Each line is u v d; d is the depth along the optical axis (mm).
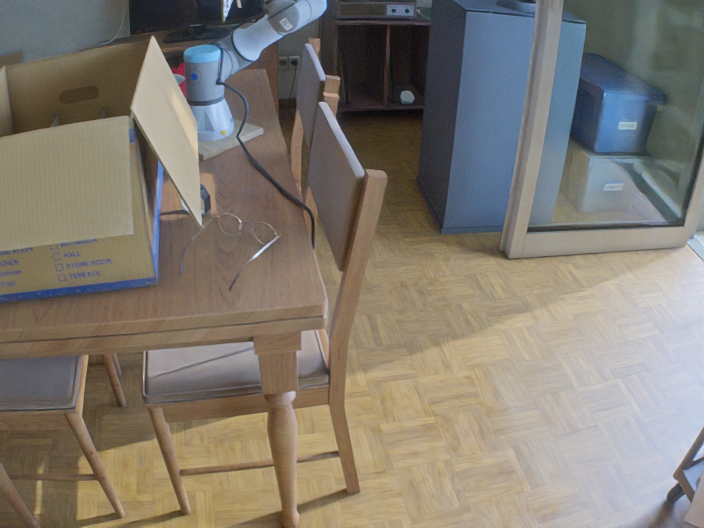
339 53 3107
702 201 2462
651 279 2298
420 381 1826
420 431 1664
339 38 3406
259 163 1307
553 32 1850
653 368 1867
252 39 1341
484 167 2361
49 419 1125
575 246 2390
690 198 2365
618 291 2225
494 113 2231
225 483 1488
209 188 1210
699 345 1958
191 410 1190
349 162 1046
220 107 1351
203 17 2933
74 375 1163
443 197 2465
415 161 3069
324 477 1524
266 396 1113
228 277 969
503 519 1414
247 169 1282
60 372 1158
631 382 1816
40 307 881
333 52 3050
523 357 1919
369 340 1971
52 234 759
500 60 2108
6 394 1084
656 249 2490
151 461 1523
